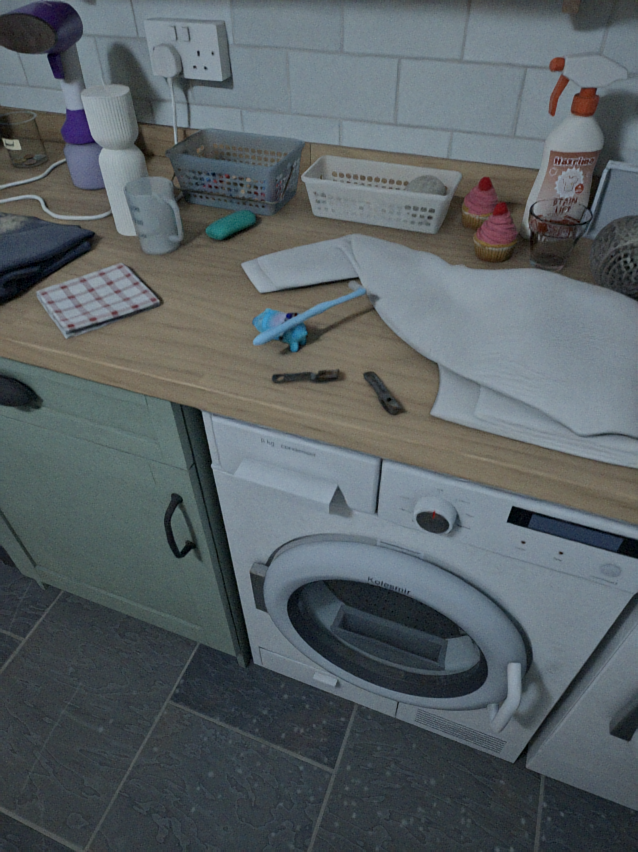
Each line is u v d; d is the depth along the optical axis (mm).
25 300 822
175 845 1121
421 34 922
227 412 691
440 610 822
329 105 1044
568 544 694
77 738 1262
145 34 1078
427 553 819
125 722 1284
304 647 1082
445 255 897
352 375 691
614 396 598
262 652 1288
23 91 1254
